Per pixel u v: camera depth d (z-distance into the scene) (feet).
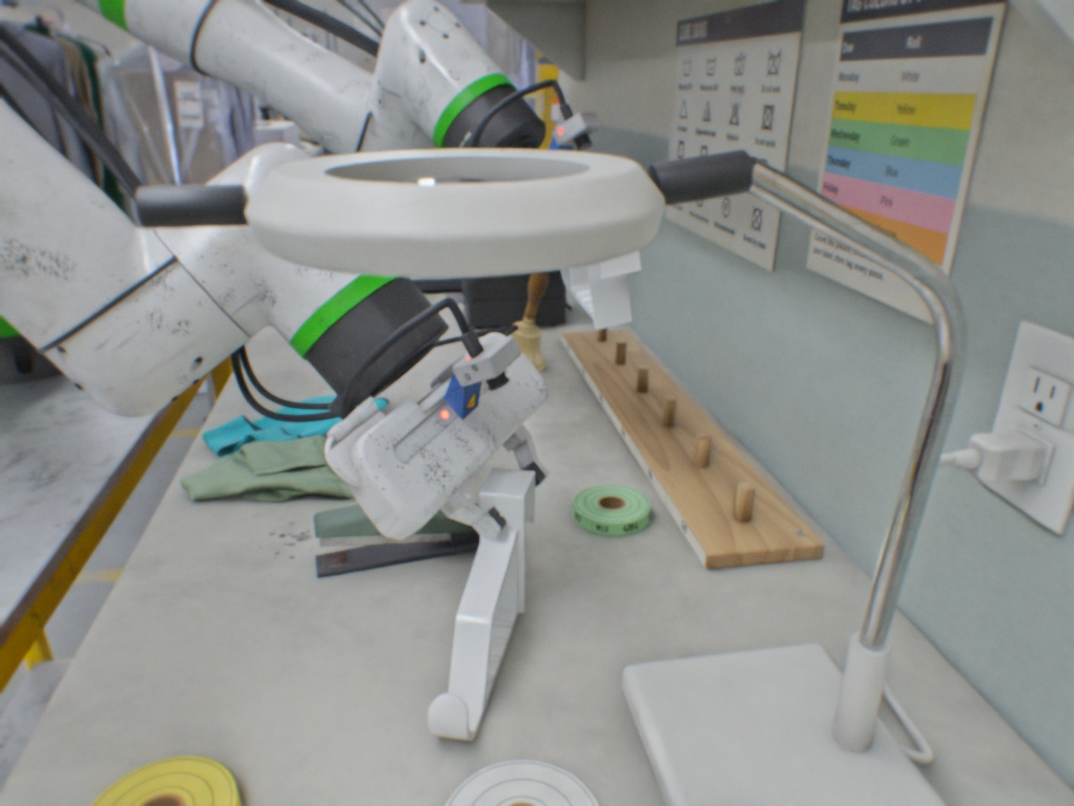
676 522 2.483
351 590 2.146
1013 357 1.631
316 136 3.036
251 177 1.781
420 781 1.562
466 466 1.889
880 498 2.162
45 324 1.658
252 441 2.935
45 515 2.447
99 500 2.593
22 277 1.604
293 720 1.709
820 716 1.603
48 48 9.445
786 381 2.666
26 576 2.146
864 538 2.253
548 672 1.851
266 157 1.813
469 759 1.613
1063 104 1.490
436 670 1.856
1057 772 1.604
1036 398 1.567
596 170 0.961
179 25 2.863
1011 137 1.621
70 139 9.827
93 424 3.094
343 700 1.765
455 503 1.866
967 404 1.799
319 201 0.824
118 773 1.577
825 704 1.634
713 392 3.323
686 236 3.527
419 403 1.936
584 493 2.560
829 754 1.513
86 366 1.713
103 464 2.772
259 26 2.908
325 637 1.964
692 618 2.039
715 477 2.655
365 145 2.967
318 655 1.903
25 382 3.514
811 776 1.465
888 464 2.116
